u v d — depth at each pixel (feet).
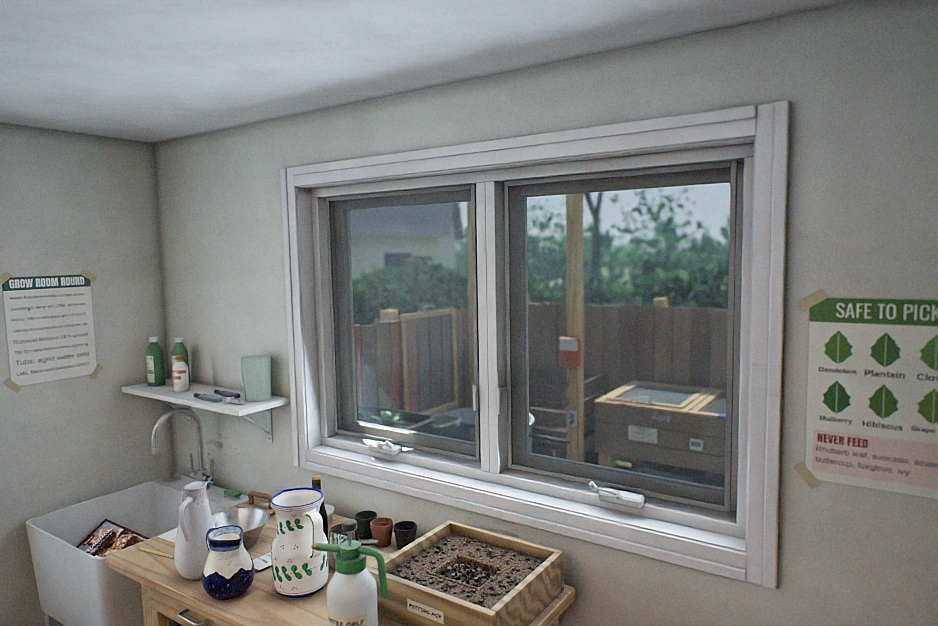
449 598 4.847
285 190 7.419
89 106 6.710
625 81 5.116
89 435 8.388
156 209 9.026
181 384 8.245
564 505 5.834
